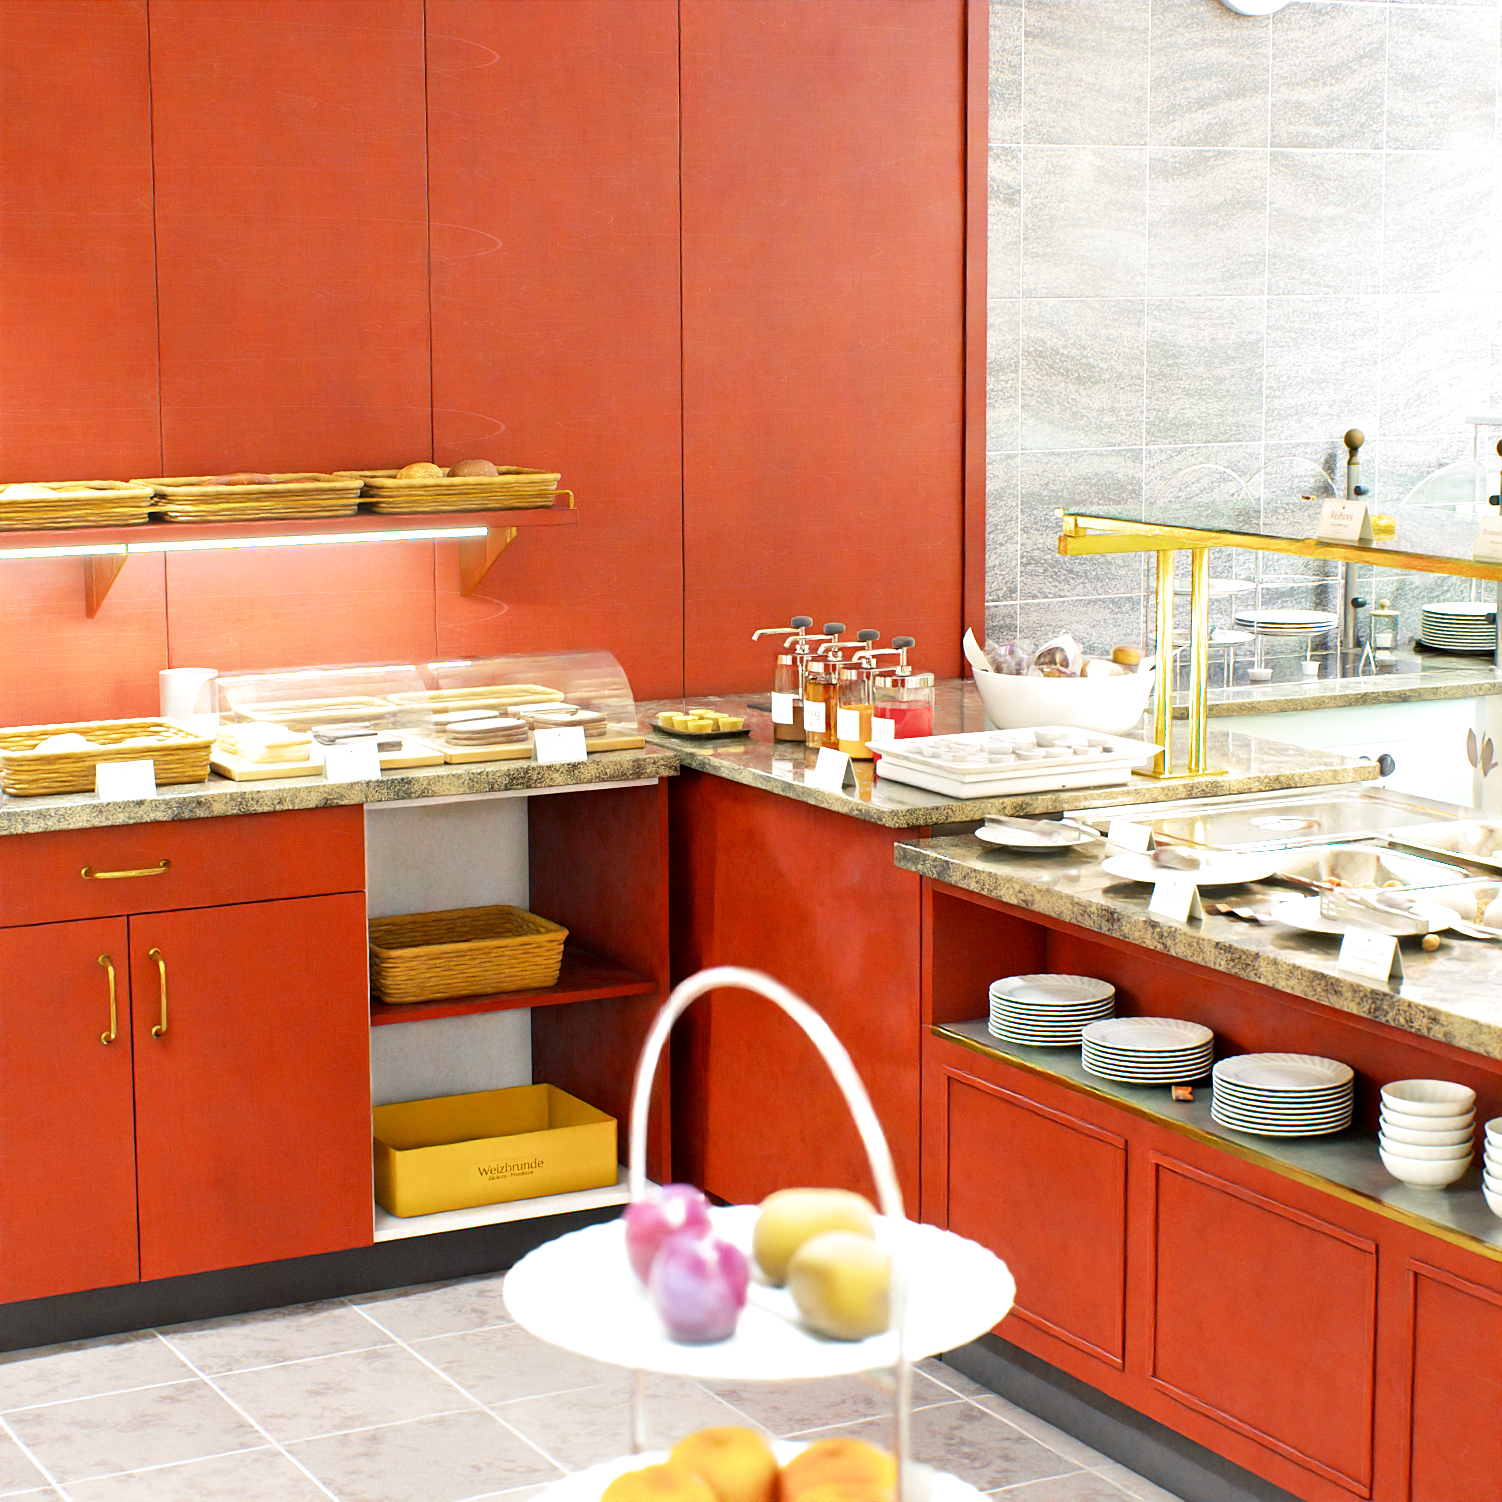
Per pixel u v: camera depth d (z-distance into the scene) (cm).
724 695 626.6
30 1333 522.2
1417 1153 408.9
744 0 610.7
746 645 628.9
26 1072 510.0
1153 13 654.7
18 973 507.3
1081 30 647.1
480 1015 610.4
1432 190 694.3
